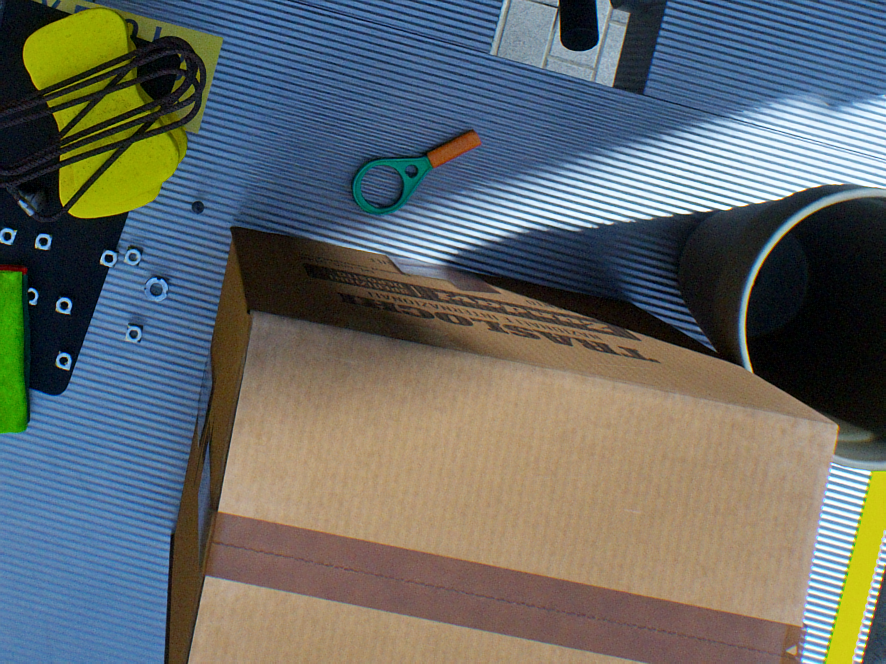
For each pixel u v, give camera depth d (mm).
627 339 882
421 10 1090
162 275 1082
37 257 1078
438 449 732
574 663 727
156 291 1082
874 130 1087
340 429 732
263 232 1075
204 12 1090
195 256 1083
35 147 1081
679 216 1084
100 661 1071
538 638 727
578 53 1949
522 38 1950
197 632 728
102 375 1079
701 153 1086
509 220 1084
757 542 731
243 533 728
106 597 1073
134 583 1073
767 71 1089
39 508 1075
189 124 1086
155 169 941
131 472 1076
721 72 1089
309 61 1089
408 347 734
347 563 728
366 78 1088
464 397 732
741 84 1088
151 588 1073
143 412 1078
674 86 1088
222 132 1087
